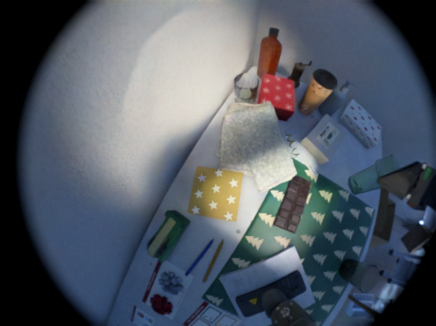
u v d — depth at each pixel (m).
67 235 0.117
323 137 0.358
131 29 0.105
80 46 0.067
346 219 0.319
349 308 0.611
